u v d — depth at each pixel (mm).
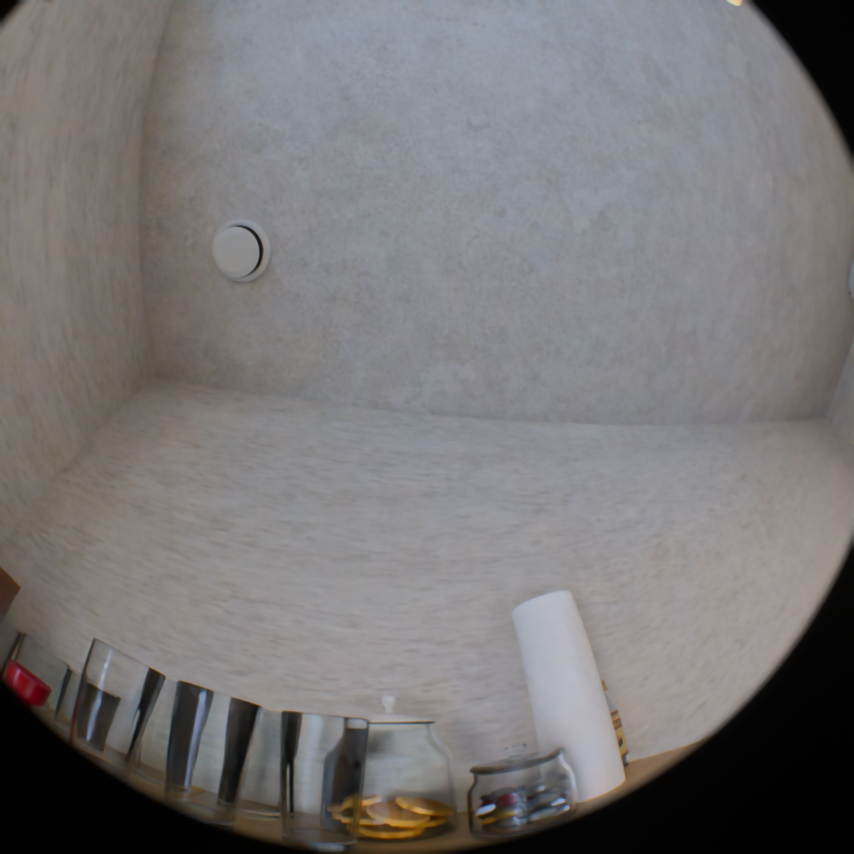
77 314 518
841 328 751
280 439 734
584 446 826
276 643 323
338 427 808
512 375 860
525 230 705
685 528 513
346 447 744
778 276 688
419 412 906
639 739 124
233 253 691
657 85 502
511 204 681
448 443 801
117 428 634
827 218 502
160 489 521
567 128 595
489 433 856
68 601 245
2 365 314
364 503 599
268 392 883
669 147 577
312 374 859
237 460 646
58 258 433
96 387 601
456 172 656
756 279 706
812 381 925
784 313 751
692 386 890
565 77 538
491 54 530
